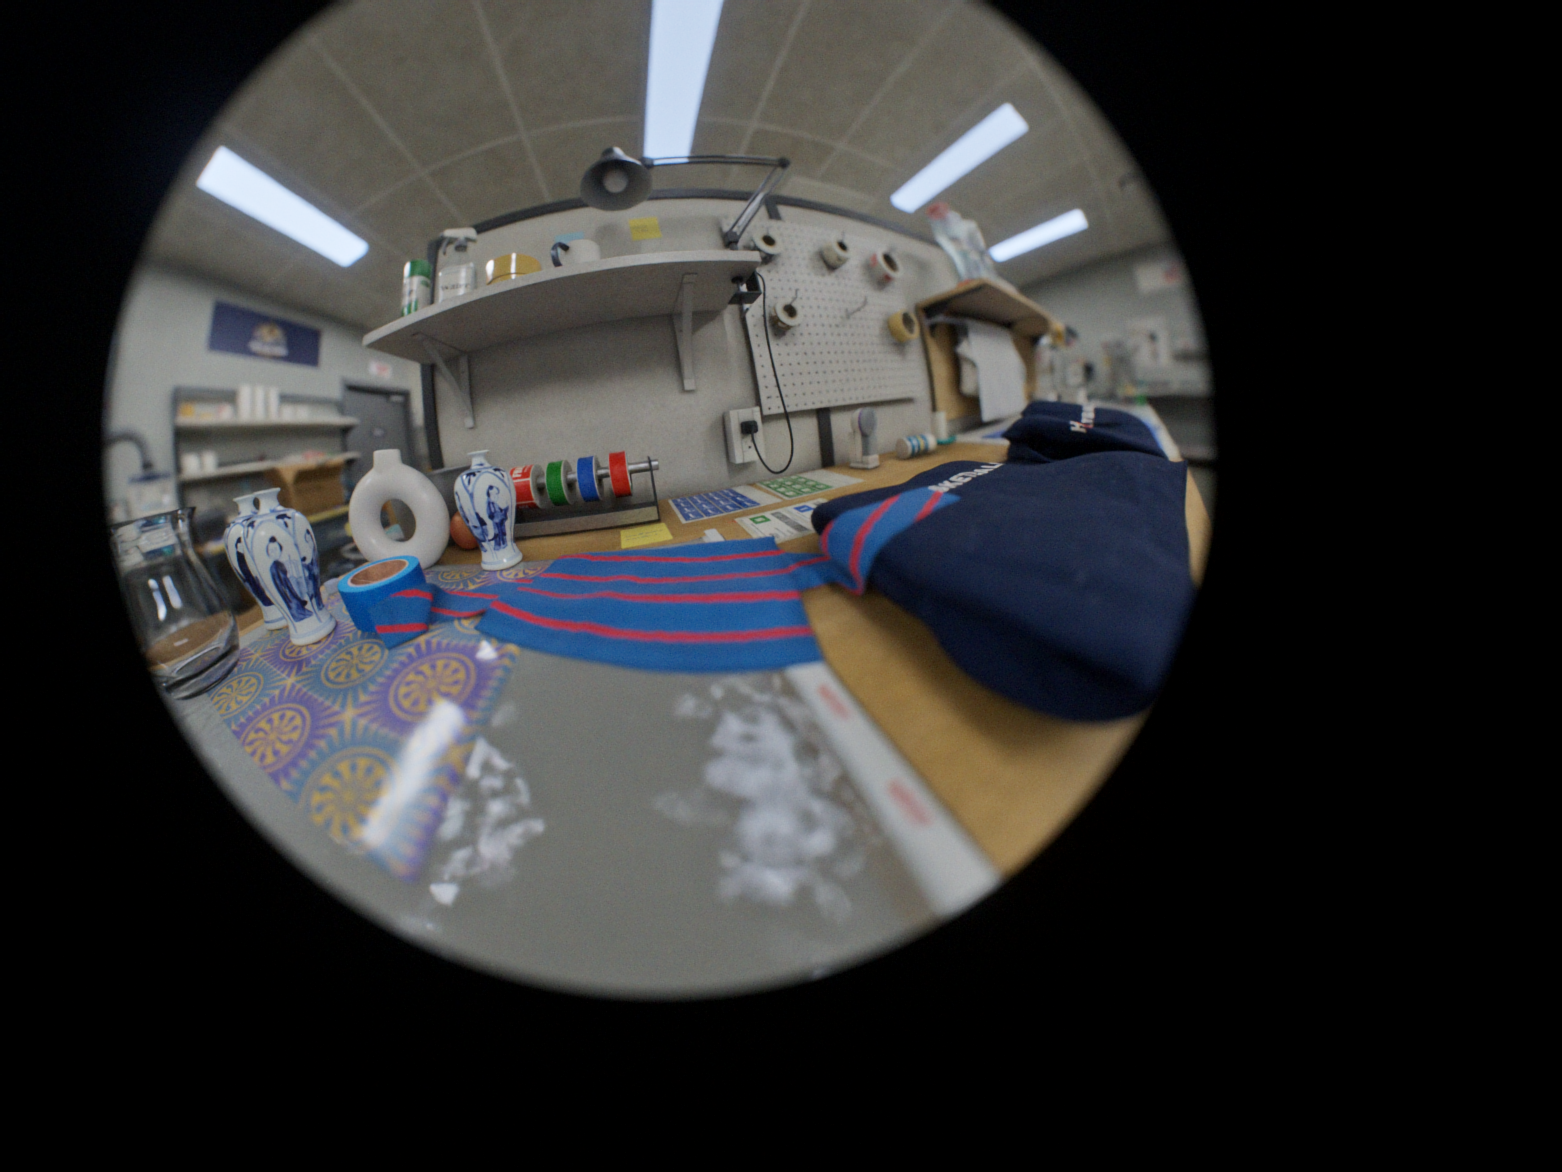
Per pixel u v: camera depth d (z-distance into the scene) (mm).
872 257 584
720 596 216
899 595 132
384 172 595
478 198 1094
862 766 56
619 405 620
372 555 280
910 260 659
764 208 611
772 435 652
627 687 141
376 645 147
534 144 852
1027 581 53
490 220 549
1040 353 1776
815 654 136
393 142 470
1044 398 528
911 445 533
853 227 634
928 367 685
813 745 77
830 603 185
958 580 90
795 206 614
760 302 597
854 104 567
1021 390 611
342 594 156
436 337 441
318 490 990
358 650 132
